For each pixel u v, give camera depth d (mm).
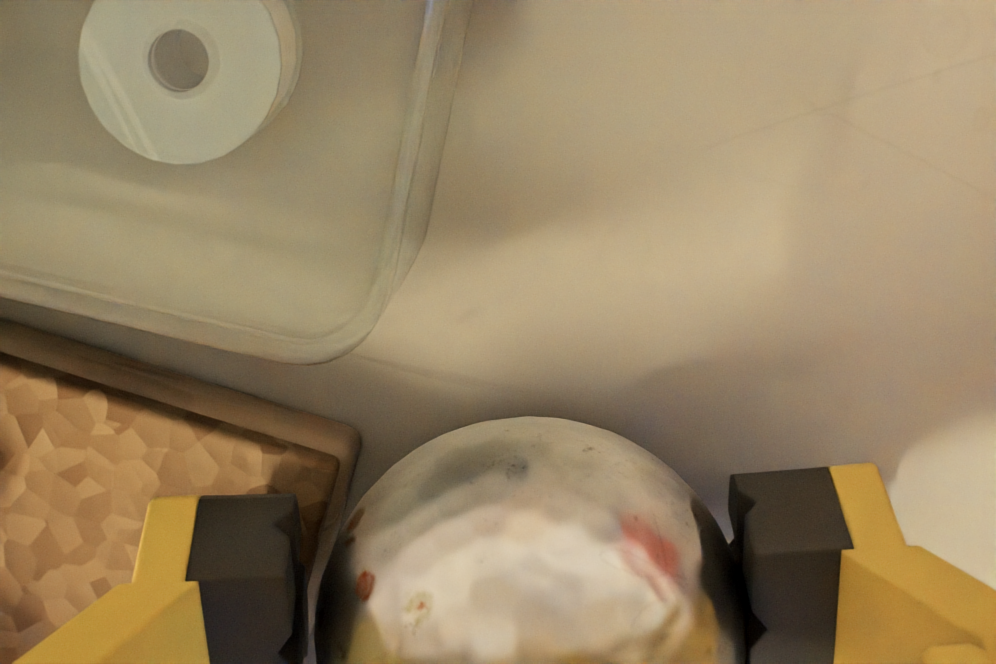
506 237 208
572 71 202
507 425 191
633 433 211
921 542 211
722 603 184
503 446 186
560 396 211
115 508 207
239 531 189
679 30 200
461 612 176
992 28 196
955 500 209
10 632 213
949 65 198
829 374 207
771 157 202
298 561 195
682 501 187
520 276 208
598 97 203
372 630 180
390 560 181
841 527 186
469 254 208
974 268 203
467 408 213
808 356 207
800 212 203
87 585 210
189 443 204
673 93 202
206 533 189
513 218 207
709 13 199
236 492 205
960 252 203
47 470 207
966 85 198
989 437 207
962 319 204
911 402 207
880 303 205
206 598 183
